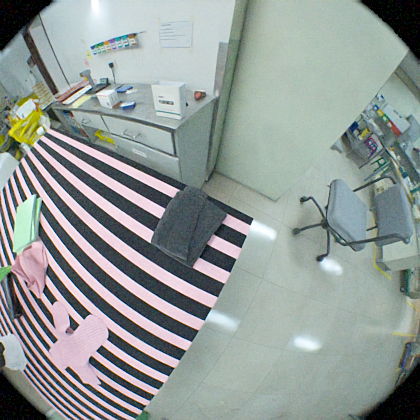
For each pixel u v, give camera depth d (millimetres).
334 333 895
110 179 450
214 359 841
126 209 414
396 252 901
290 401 554
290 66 410
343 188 928
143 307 315
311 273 1176
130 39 363
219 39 342
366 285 1106
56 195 407
